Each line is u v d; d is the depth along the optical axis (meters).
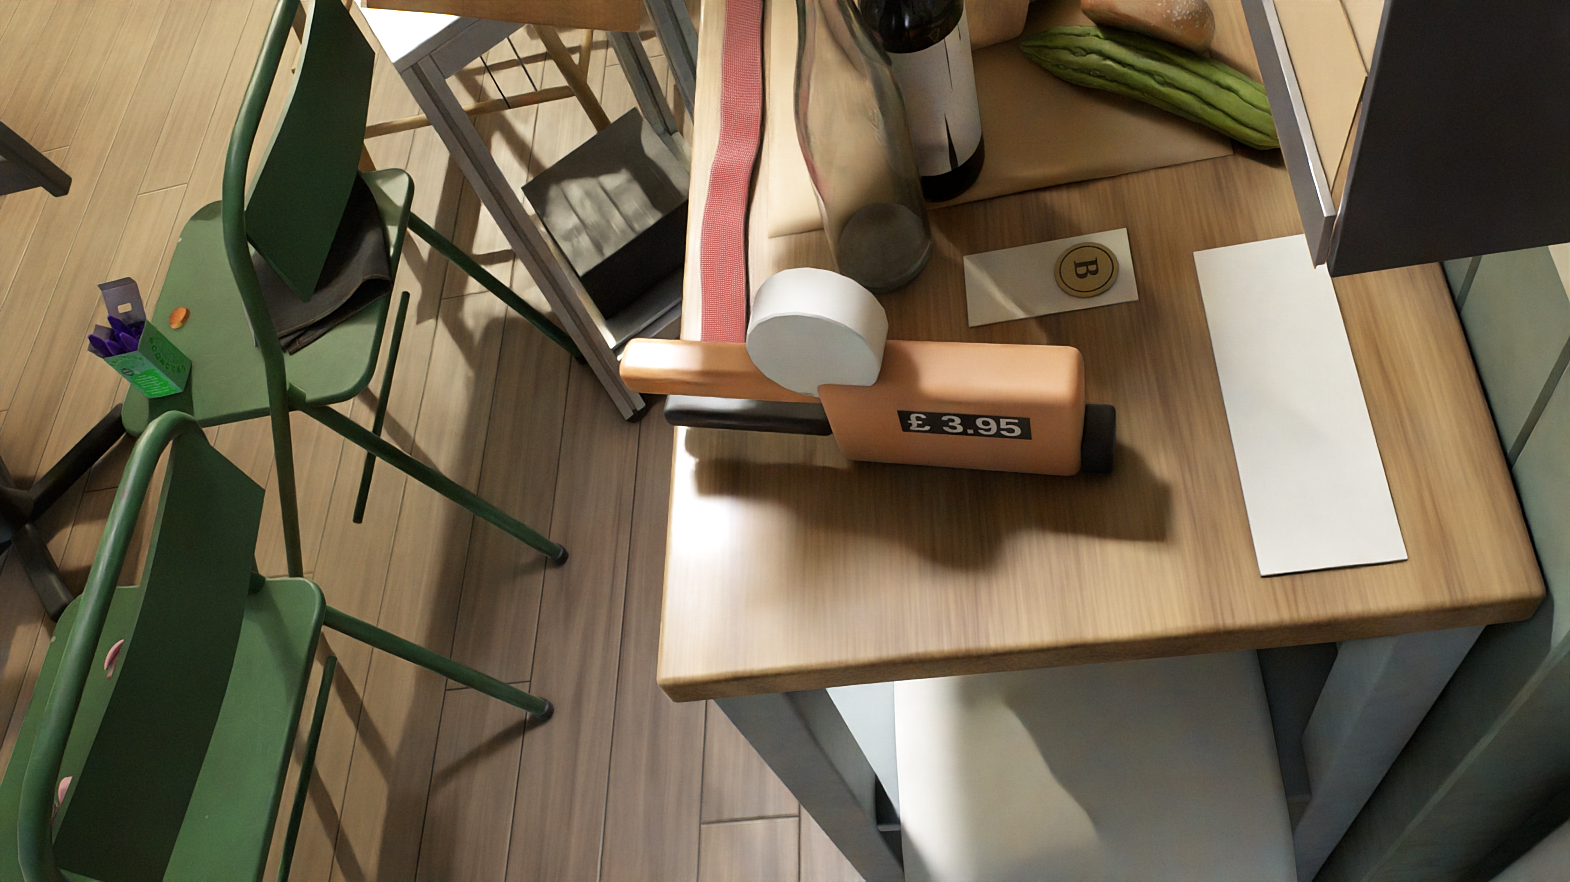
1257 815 0.839
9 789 1.215
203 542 1.007
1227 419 0.599
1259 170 0.669
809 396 0.593
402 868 1.560
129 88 2.643
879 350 0.553
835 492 0.633
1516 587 0.524
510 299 1.775
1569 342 0.483
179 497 0.986
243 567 1.055
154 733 0.926
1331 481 0.568
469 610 1.734
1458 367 0.582
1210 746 0.867
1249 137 0.661
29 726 1.250
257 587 1.260
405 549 1.816
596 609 1.683
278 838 1.625
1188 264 0.650
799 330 0.543
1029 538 0.593
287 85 2.488
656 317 1.733
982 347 0.566
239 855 1.114
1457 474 0.556
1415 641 0.586
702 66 0.828
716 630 0.610
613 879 1.485
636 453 1.801
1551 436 0.509
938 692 0.937
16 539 1.960
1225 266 0.641
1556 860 0.658
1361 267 0.389
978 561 0.593
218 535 1.028
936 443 0.598
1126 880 0.852
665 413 0.656
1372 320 0.606
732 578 0.622
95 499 2.032
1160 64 0.676
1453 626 0.545
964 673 0.591
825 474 0.640
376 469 1.909
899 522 0.615
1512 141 0.341
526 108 2.261
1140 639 0.556
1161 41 0.686
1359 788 0.813
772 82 0.801
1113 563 0.576
